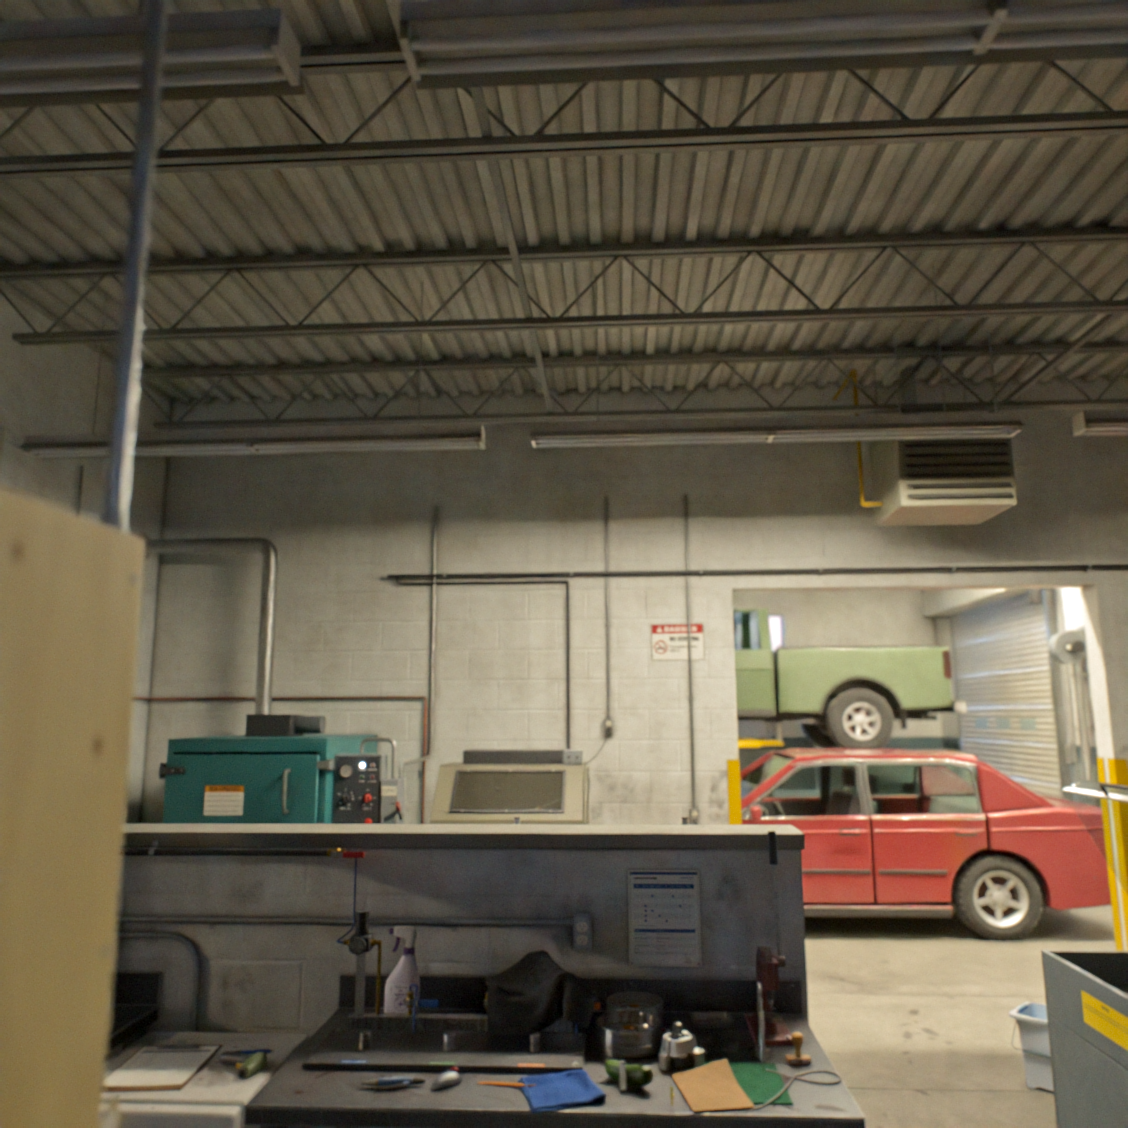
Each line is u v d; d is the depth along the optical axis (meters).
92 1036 0.924
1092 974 3.297
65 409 5.278
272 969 2.874
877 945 6.995
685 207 4.103
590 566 6.149
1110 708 5.793
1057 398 6.159
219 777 4.952
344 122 3.504
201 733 6.110
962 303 5.077
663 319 4.267
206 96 1.996
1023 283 4.764
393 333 4.405
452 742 6.001
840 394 6.254
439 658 6.102
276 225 4.190
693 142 2.945
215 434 4.579
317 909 2.897
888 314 4.221
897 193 3.950
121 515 1.026
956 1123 3.953
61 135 3.547
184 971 2.889
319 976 2.862
